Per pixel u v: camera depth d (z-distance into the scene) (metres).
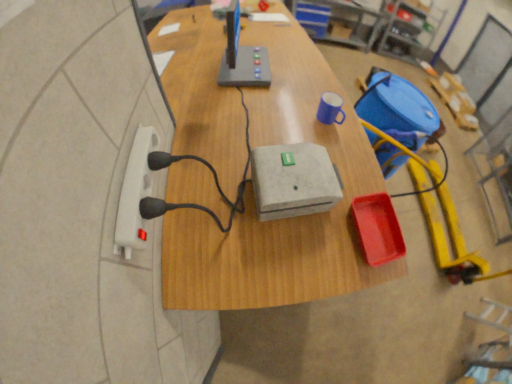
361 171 0.620
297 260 0.501
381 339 1.141
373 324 1.200
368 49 2.748
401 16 2.058
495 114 1.874
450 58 2.522
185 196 0.562
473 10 1.122
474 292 1.212
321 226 0.540
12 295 0.074
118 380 0.181
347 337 1.169
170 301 0.443
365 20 2.656
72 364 0.114
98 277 0.232
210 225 0.531
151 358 0.309
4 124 0.078
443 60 2.759
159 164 0.374
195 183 0.580
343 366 1.067
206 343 0.777
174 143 0.639
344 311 1.255
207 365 0.702
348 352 1.116
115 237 0.292
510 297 1.055
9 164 0.093
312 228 0.537
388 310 1.240
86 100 0.214
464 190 1.742
